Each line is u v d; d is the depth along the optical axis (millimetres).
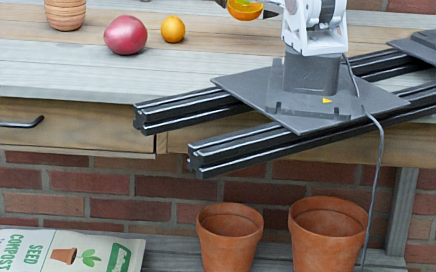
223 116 1320
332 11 1245
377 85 1485
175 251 2081
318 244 1866
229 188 2123
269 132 1192
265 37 1685
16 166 2115
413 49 1528
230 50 1605
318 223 2032
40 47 1563
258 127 1205
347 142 1468
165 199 2144
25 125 1425
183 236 2142
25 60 1500
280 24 1765
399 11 1903
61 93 1400
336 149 1475
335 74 1269
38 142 1486
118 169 2110
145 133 1244
